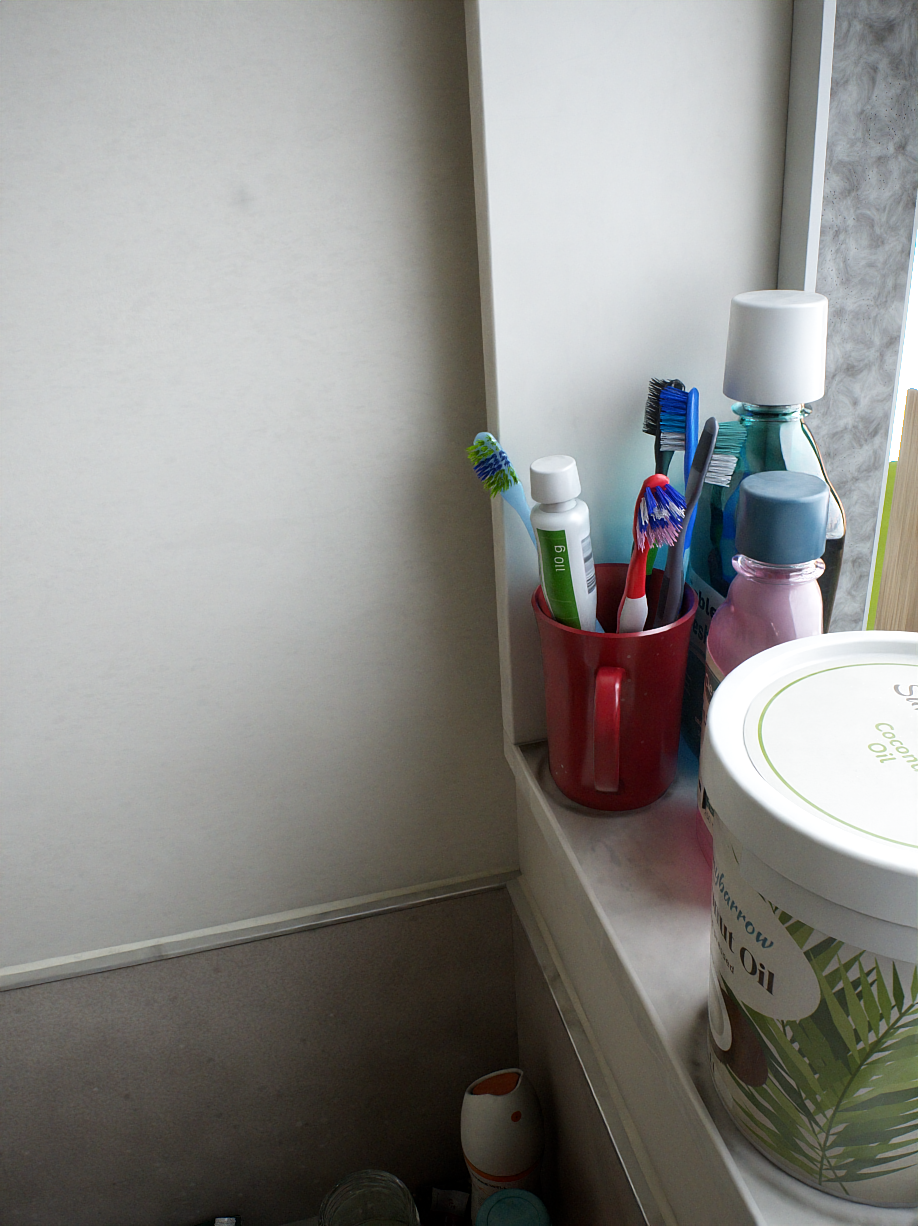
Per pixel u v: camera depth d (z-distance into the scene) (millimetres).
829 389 467
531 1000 601
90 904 555
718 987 307
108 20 374
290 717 532
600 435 456
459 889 602
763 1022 281
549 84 384
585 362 439
